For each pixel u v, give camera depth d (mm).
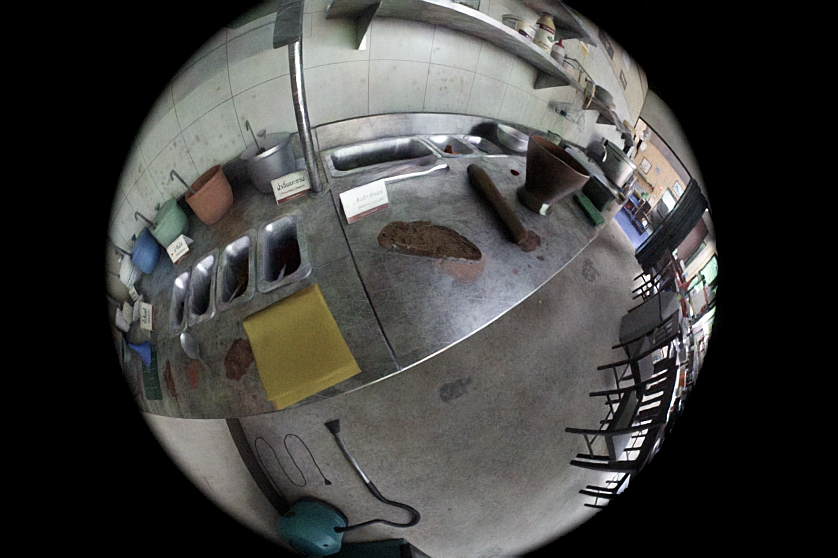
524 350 1073
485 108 599
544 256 365
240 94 208
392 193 411
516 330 1144
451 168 495
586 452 558
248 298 251
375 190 351
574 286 1377
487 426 819
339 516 347
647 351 493
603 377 921
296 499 389
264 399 183
